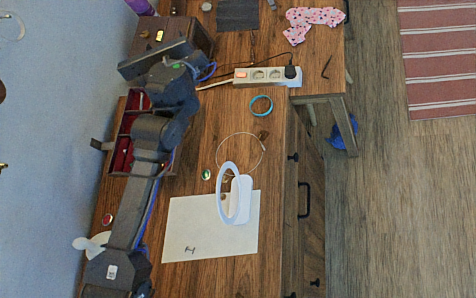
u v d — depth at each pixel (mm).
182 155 1206
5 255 883
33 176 967
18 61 951
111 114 1258
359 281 1887
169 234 1115
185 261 1092
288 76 1380
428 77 2335
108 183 1160
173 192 1162
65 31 1099
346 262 1916
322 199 1889
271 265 1102
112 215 1126
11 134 919
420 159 2142
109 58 1268
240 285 1077
